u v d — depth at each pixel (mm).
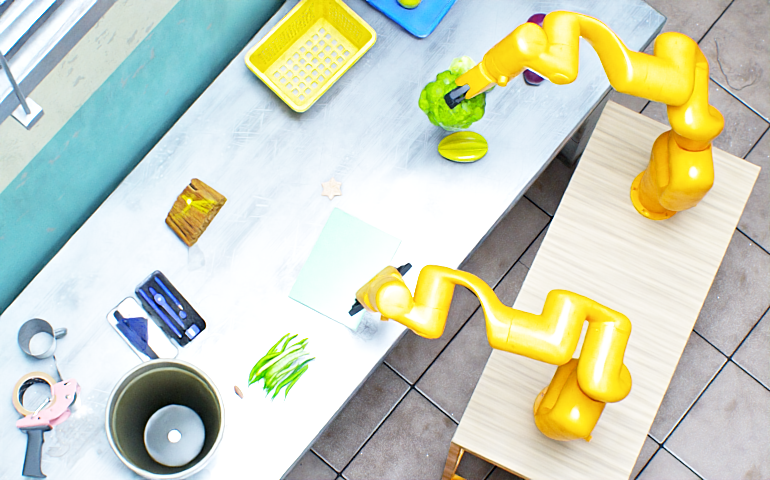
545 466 3999
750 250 4811
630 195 4179
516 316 3432
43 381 3865
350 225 3979
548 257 4139
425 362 4720
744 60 4968
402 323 3485
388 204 4005
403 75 4094
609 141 4221
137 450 3775
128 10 3469
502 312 3440
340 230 3976
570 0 4148
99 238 3981
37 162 3591
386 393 4696
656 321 4096
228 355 3905
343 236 3972
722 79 4952
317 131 4054
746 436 4665
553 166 4878
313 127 4057
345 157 4036
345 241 3968
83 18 2244
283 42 4078
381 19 4134
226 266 3963
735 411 4684
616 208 4174
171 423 3849
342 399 3877
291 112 4067
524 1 4147
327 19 4125
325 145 4045
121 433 3718
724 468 4640
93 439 3851
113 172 4002
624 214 4169
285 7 4142
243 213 3998
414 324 3474
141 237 3981
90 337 3915
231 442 3849
